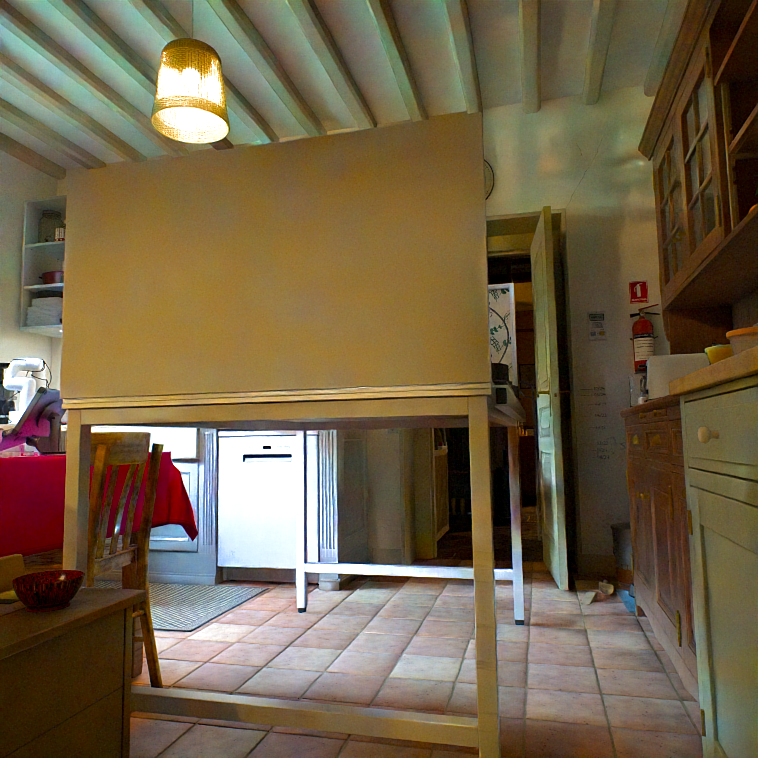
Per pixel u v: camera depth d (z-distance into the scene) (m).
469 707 1.822
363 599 3.075
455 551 4.337
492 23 3.136
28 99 3.755
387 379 1.319
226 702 1.360
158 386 1.457
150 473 2.030
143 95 3.733
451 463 6.512
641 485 2.492
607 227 3.690
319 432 3.366
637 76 3.621
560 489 3.209
